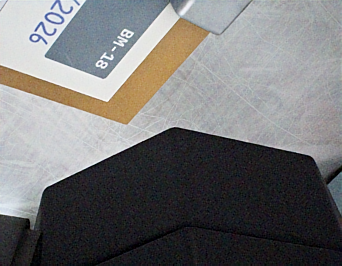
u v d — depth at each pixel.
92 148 0.313
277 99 0.330
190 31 0.272
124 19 0.255
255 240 0.082
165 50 0.276
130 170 0.094
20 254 0.080
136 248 0.082
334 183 0.400
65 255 0.088
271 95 0.326
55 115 0.288
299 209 0.090
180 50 0.278
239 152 0.097
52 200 0.099
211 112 0.321
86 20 0.249
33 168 0.310
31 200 0.328
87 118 0.296
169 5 0.257
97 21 0.251
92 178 0.098
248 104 0.326
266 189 0.092
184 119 0.319
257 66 0.306
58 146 0.304
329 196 0.097
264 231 0.084
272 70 0.312
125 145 0.319
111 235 0.086
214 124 0.329
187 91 0.304
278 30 0.293
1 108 0.274
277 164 0.097
